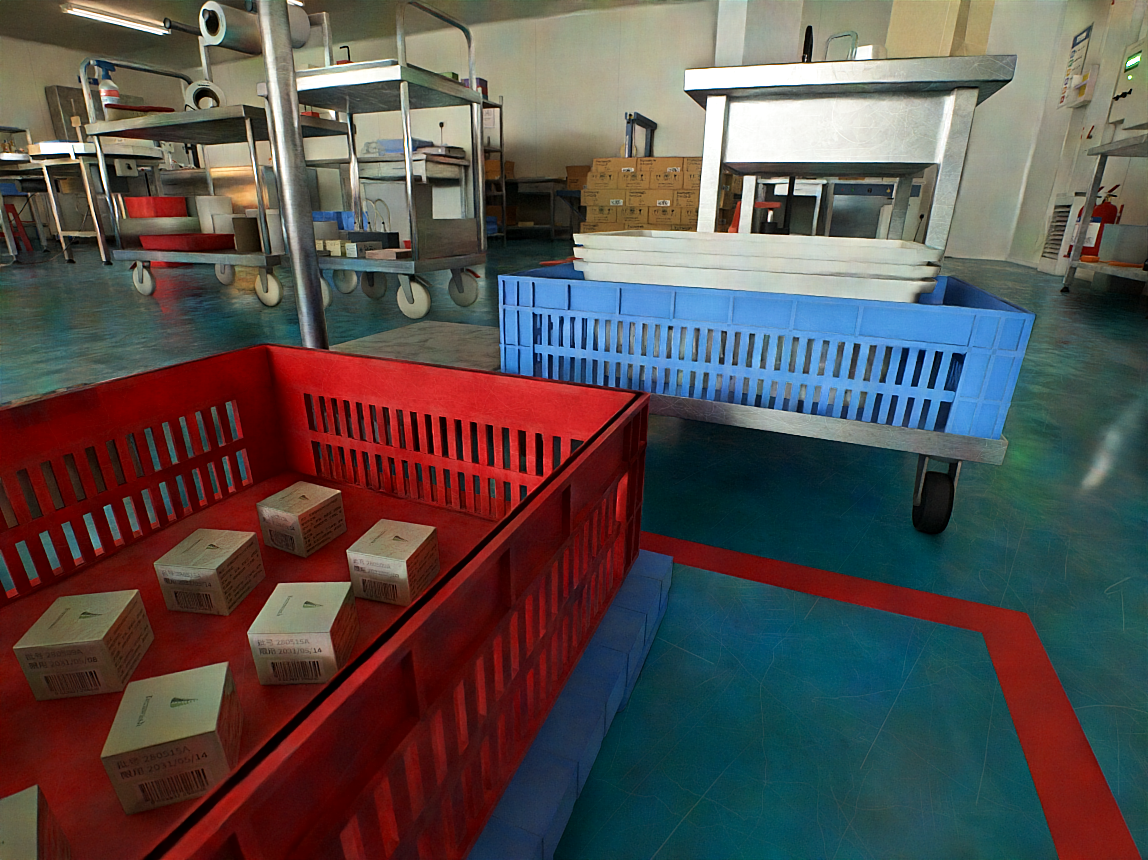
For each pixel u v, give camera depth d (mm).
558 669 358
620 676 390
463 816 261
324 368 572
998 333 569
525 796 302
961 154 973
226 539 432
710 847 334
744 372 688
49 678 328
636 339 727
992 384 589
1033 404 1172
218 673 306
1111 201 3920
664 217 4508
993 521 707
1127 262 3223
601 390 460
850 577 593
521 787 307
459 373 508
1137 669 466
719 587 577
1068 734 406
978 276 4032
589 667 392
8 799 231
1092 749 393
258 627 341
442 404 529
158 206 3588
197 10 6710
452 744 240
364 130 5574
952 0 937
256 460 609
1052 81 5341
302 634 340
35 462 419
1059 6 5194
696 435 972
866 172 1407
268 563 475
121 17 6784
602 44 6916
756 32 1033
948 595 565
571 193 6882
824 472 839
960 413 610
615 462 407
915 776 377
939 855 327
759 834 341
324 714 159
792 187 2940
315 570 468
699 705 436
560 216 7857
